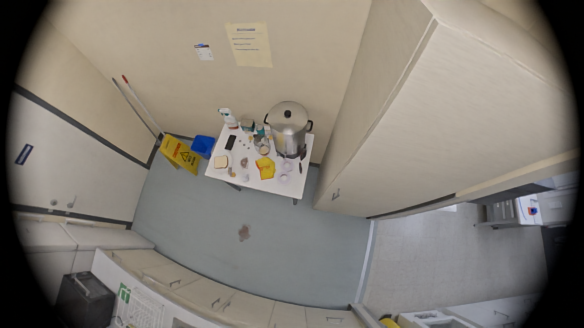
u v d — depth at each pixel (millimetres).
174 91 1263
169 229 1793
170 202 1933
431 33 158
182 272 1373
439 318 1016
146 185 2014
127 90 1341
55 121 746
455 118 265
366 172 625
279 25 661
